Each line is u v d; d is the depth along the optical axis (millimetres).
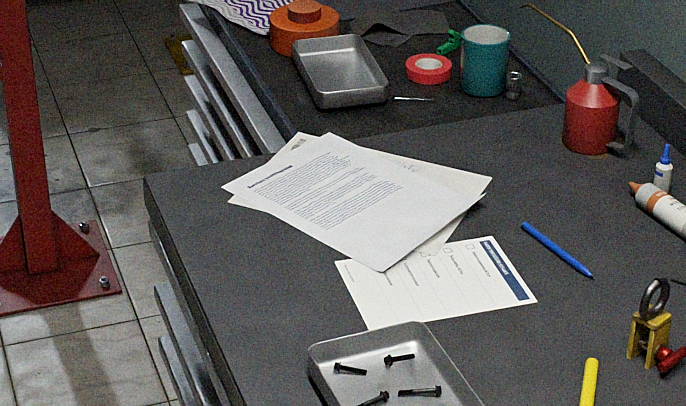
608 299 1676
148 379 2974
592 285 1700
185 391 1921
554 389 1533
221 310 1655
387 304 1665
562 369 1563
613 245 1774
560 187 1894
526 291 1688
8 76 3013
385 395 1491
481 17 2529
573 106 1943
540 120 2054
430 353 1561
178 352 1866
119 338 3094
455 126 2037
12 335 3102
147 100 4046
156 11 4572
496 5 2577
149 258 3360
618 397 1522
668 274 1720
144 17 4532
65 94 4076
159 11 4572
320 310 1655
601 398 1521
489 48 2234
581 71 2301
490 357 1581
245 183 1898
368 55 2342
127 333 3110
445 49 2415
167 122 3935
